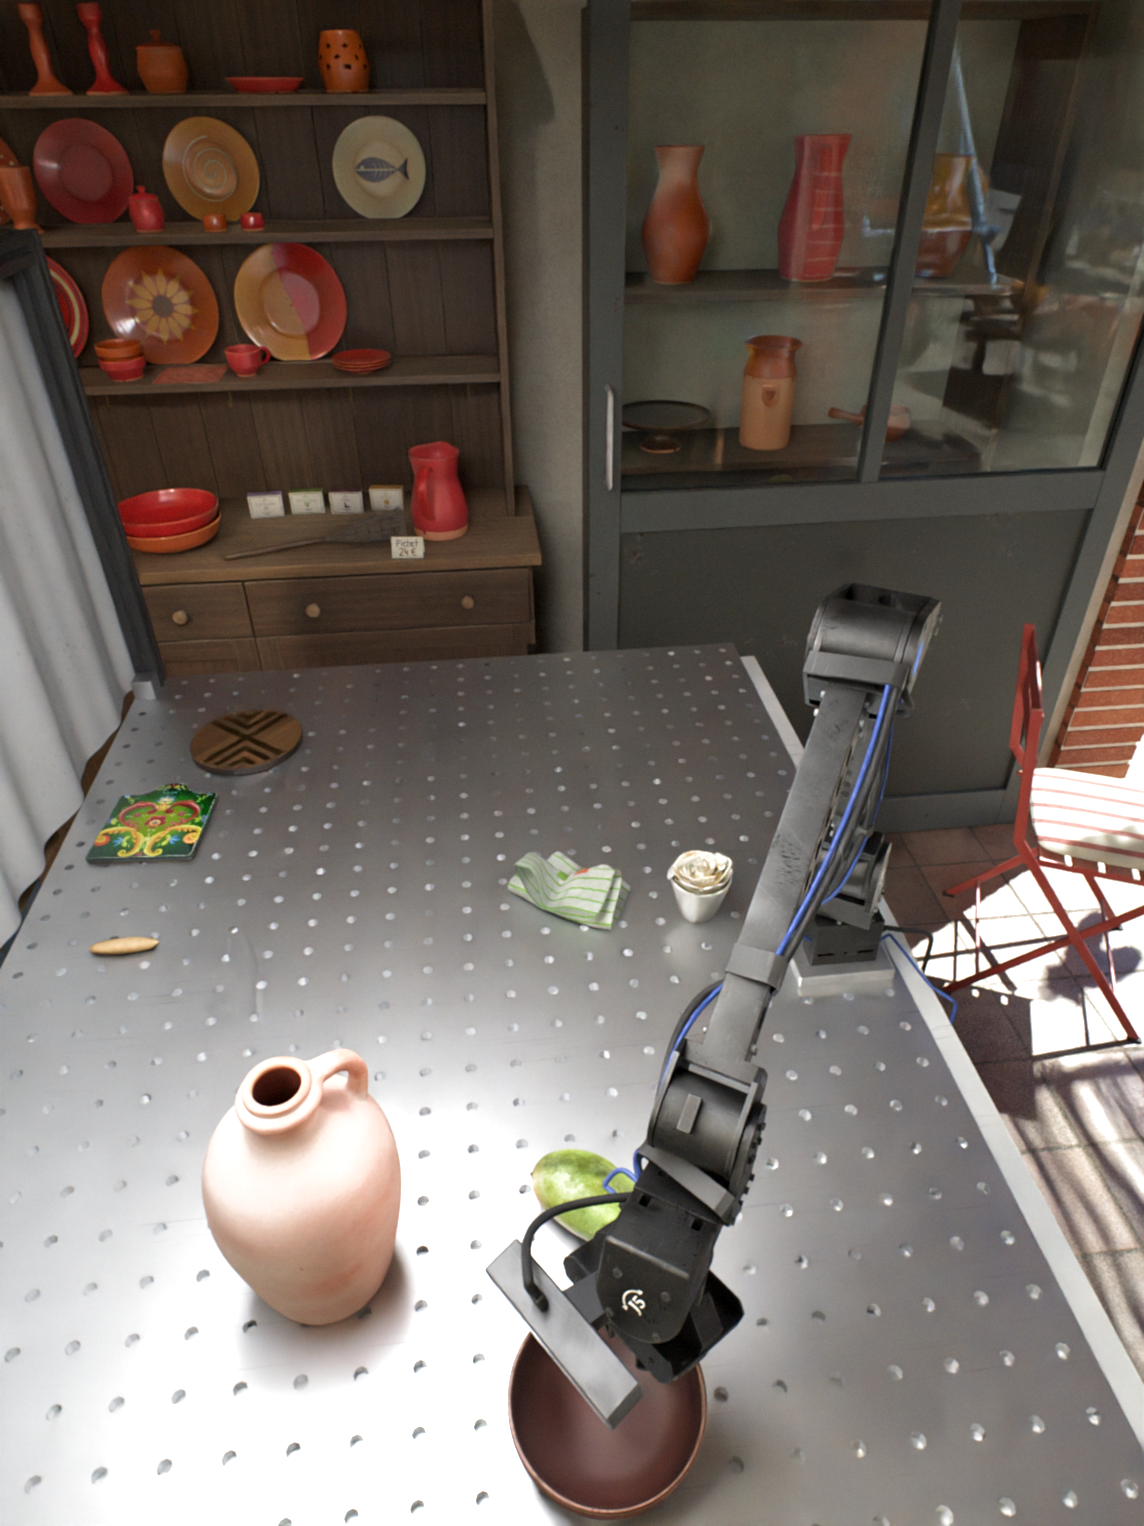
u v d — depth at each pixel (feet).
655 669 5.976
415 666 6.022
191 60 6.944
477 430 8.655
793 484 7.192
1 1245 3.074
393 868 4.536
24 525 4.617
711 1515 2.465
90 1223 3.102
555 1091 3.496
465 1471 2.545
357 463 8.708
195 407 8.289
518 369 8.448
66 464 5.088
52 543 4.835
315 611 7.729
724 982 2.290
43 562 4.777
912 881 8.796
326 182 7.456
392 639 8.054
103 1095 3.492
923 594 7.876
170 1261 3.001
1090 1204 6.277
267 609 7.780
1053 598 8.055
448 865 4.501
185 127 7.124
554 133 7.481
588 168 5.873
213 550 7.807
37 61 6.494
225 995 3.870
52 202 7.230
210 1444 2.598
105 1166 3.264
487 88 6.613
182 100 6.481
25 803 4.453
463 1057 3.620
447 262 7.861
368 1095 2.747
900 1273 2.959
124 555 5.351
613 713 5.567
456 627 8.058
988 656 8.309
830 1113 3.416
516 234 7.849
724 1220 2.121
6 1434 2.620
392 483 8.846
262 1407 2.670
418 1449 2.586
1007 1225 3.081
